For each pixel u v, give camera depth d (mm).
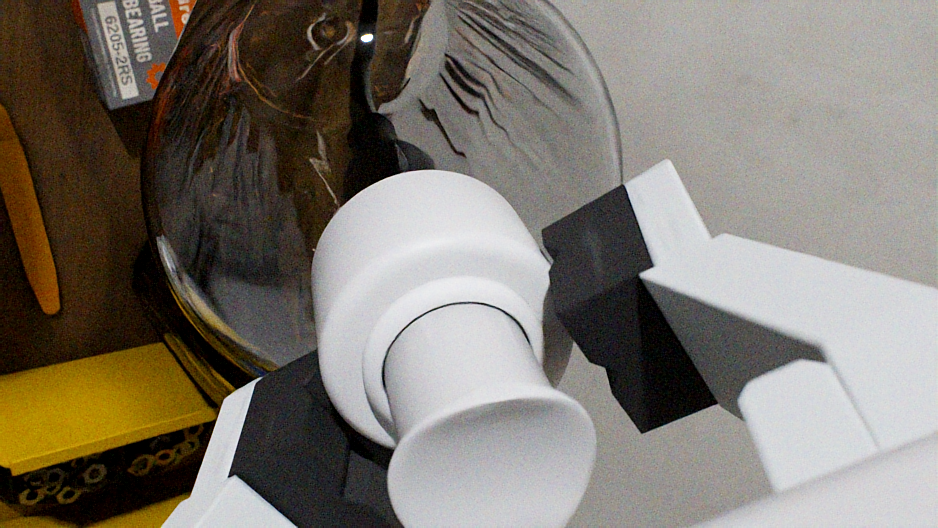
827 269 54
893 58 263
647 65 338
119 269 478
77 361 485
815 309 52
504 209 85
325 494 81
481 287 74
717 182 315
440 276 75
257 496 80
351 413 79
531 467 65
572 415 63
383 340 74
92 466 494
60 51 407
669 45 329
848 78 274
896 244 265
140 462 514
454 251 74
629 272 67
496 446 63
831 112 279
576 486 67
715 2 312
